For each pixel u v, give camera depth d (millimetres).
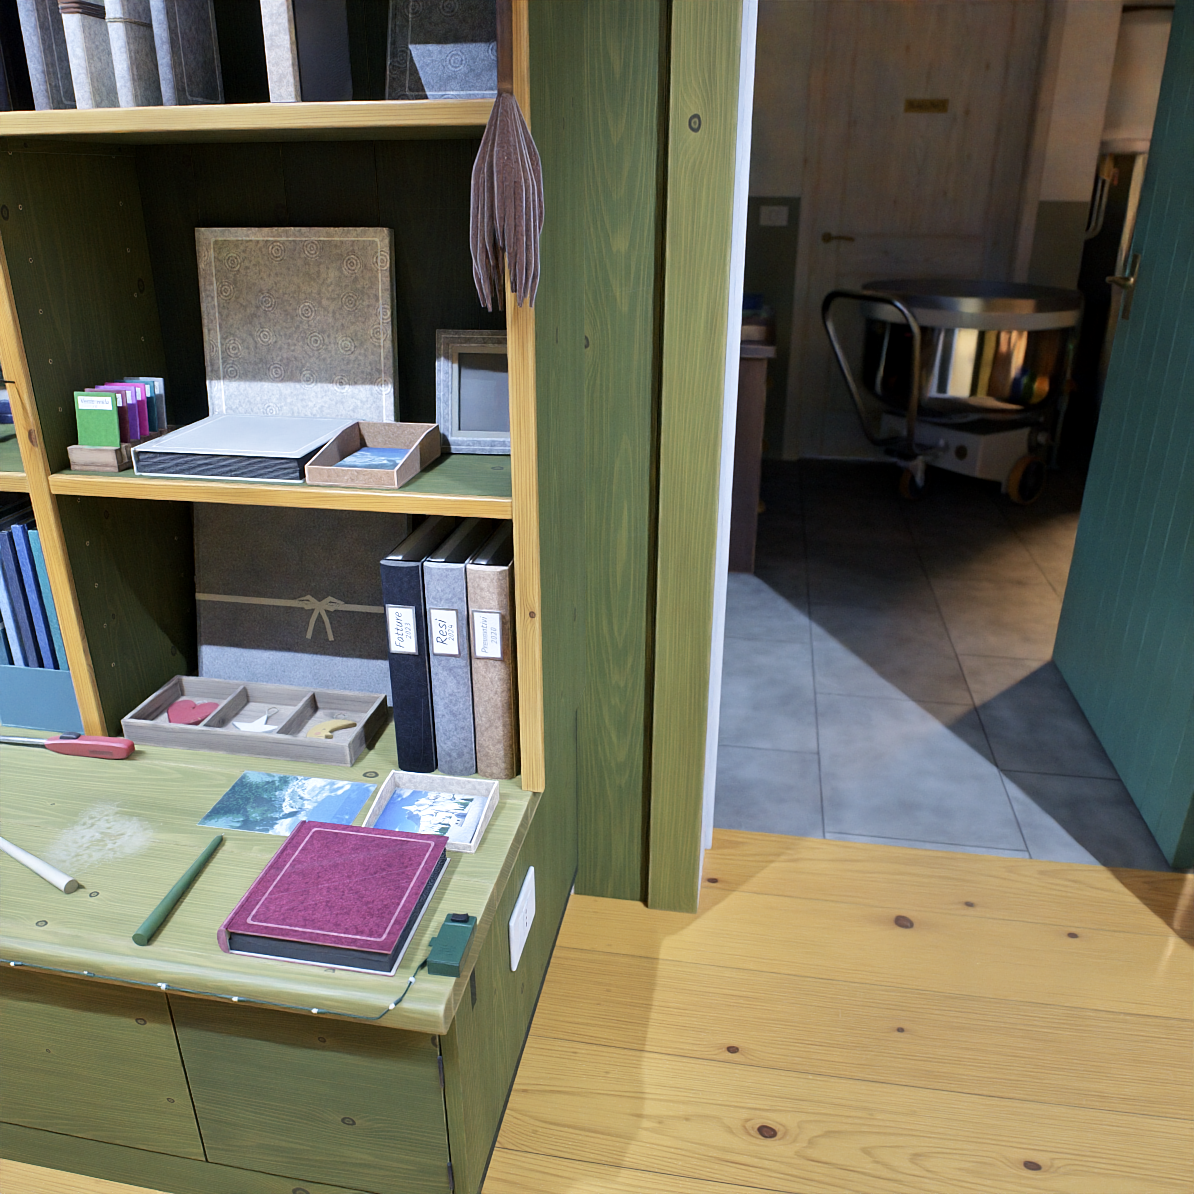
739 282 1510
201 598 1571
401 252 1396
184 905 1120
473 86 1215
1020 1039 1486
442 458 1364
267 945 1038
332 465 1306
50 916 1100
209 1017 1096
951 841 1946
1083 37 3831
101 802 1308
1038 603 3070
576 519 1442
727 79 1234
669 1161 1299
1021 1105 1376
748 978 1607
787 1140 1328
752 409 3086
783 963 1639
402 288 1416
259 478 1261
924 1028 1508
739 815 2029
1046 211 4094
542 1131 1341
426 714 1344
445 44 1216
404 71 1227
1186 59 2008
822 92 4057
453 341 1355
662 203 1321
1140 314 2198
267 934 1029
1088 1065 1439
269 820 1272
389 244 1373
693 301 1346
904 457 3953
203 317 1446
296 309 1418
